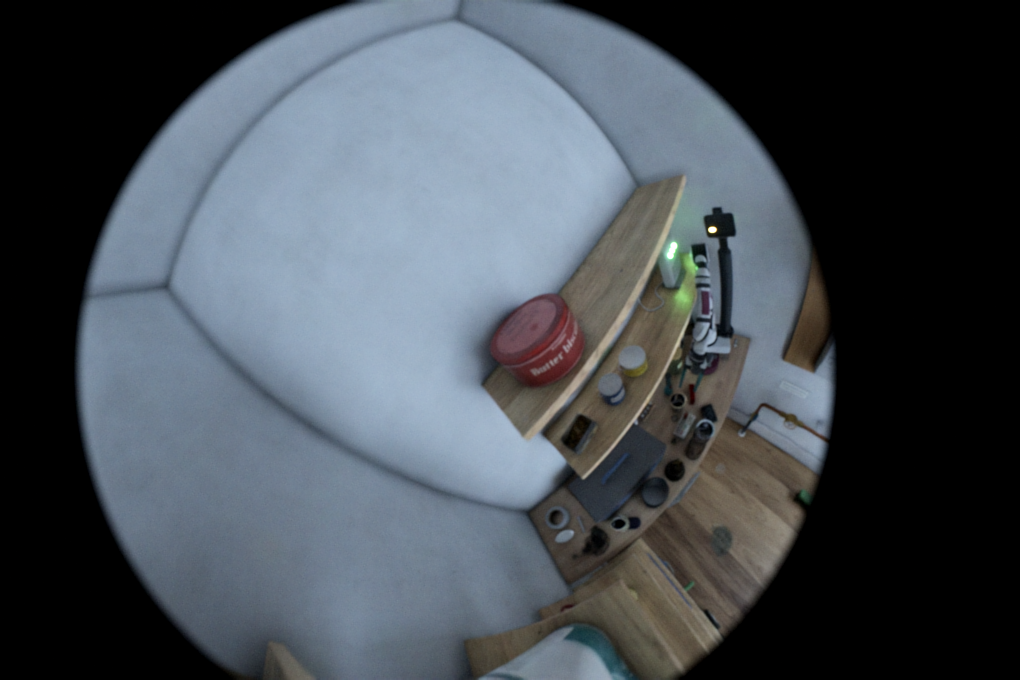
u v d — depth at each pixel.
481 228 0.364
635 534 0.391
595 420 0.486
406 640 0.128
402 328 0.408
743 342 0.276
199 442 0.148
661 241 0.224
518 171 0.318
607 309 0.283
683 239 0.355
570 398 0.594
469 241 0.371
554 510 0.715
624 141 0.236
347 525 0.292
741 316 0.257
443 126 0.242
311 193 0.249
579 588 0.379
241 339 0.312
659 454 0.422
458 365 0.465
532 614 0.266
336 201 0.275
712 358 0.402
